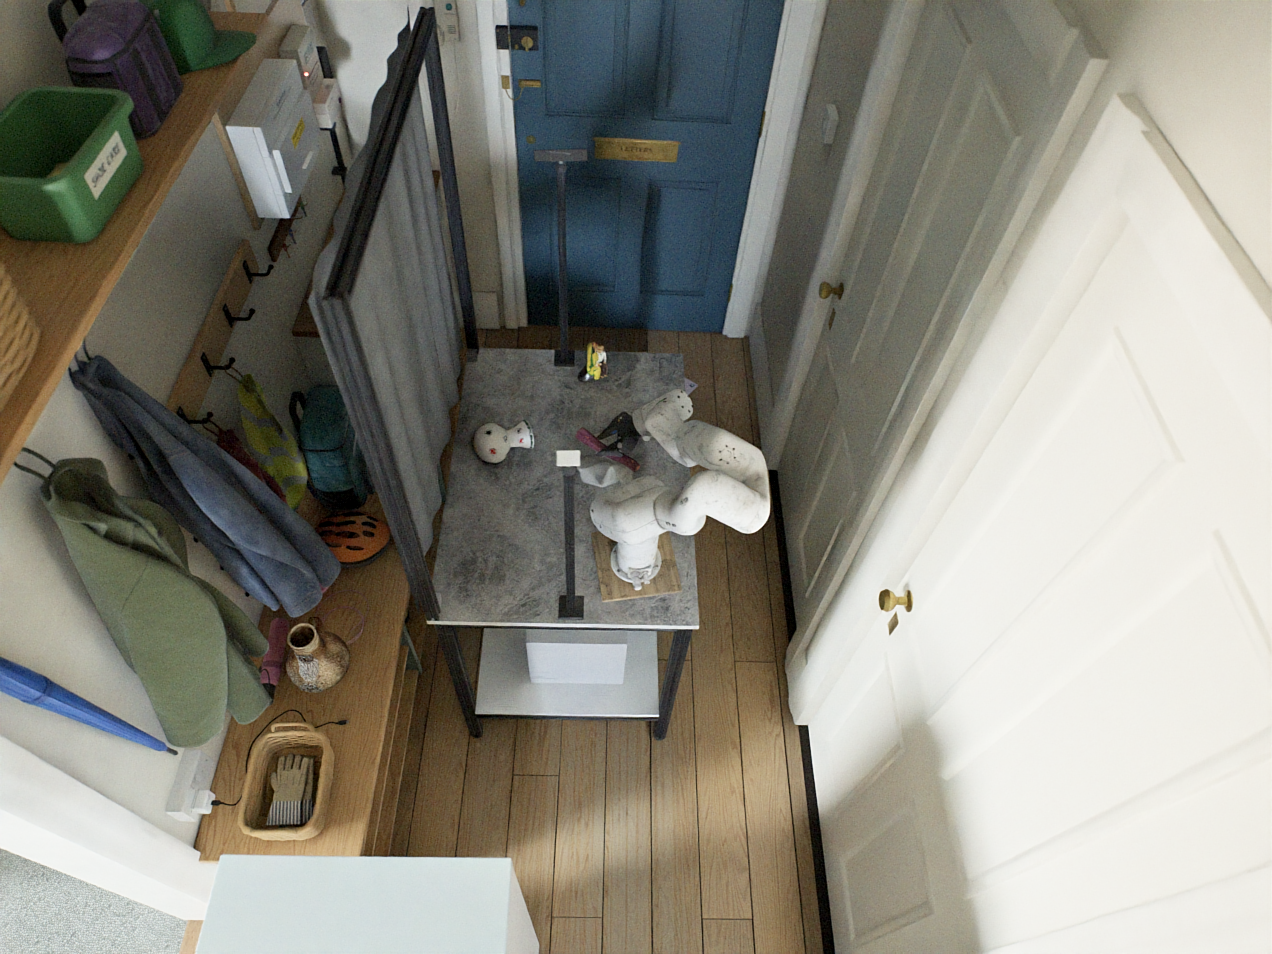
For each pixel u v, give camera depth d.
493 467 2.198
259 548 1.749
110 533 1.404
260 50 2.165
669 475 2.212
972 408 1.470
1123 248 1.117
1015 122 1.430
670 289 3.587
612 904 2.354
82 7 1.337
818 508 2.671
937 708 1.664
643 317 3.704
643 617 1.958
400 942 1.276
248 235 2.186
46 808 1.411
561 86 2.840
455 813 2.481
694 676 2.785
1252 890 0.799
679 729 2.673
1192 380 0.976
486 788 2.530
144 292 1.697
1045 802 1.264
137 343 1.679
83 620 1.529
